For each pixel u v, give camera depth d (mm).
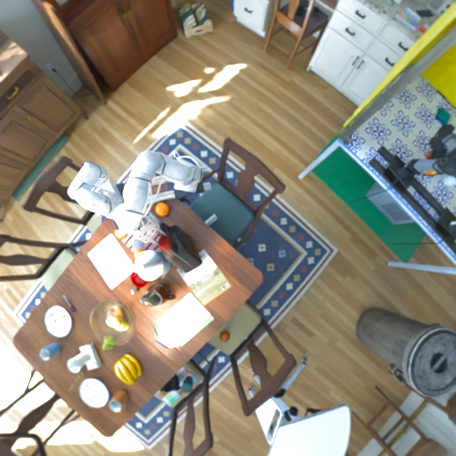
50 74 1811
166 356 1180
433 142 951
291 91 2140
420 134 1213
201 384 1448
